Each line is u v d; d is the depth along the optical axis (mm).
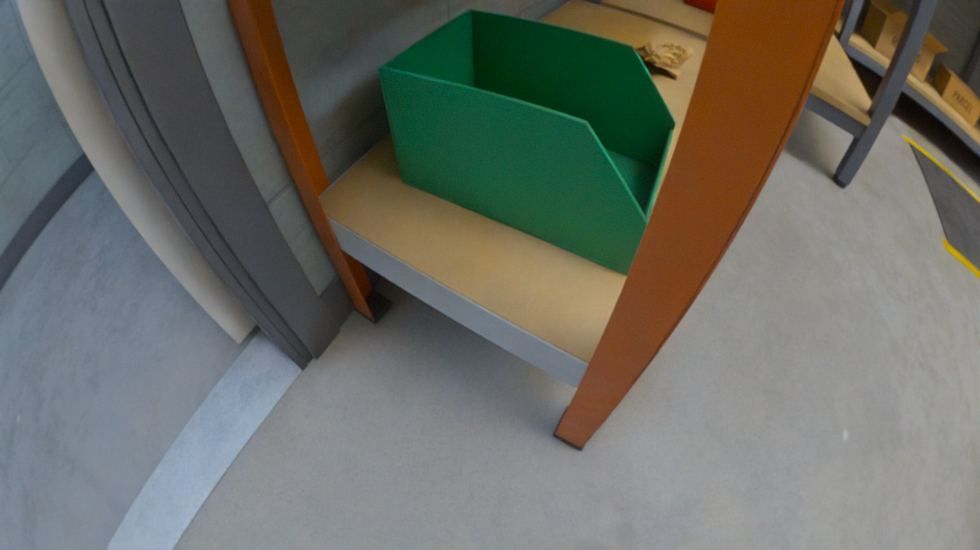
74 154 711
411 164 367
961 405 353
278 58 276
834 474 358
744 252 595
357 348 500
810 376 453
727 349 491
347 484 392
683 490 383
